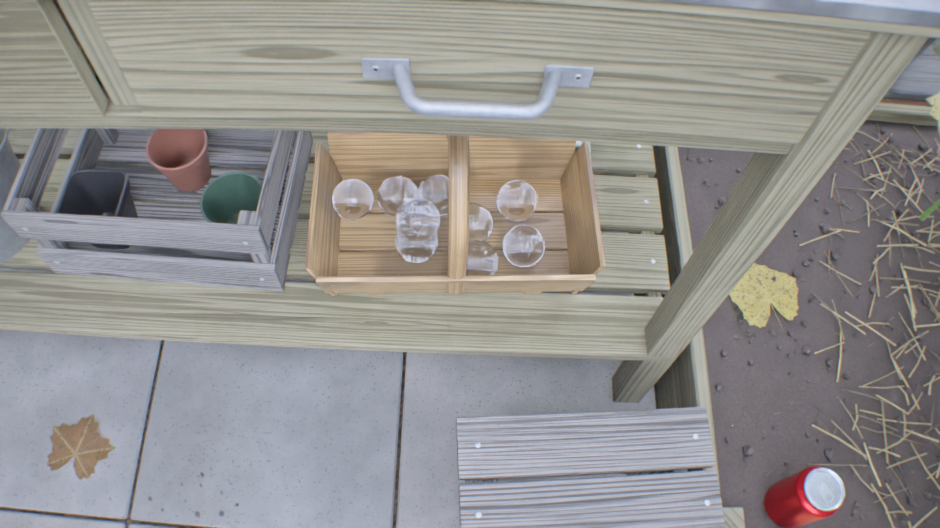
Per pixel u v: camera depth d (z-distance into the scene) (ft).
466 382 3.930
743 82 1.618
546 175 3.586
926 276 3.705
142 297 3.340
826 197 3.932
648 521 2.717
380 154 3.471
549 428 2.883
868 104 1.691
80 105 1.763
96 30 1.598
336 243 3.382
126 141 3.716
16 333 4.002
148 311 3.308
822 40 1.481
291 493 3.641
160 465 3.684
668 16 1.456
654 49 1.544
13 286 3.352
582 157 3.384
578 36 1.523
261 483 3.660
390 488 3.666
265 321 3.298
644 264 3.470
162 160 3.507
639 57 1.569
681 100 1.688
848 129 1.782
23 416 3.777
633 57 1.570
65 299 3.327
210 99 1.742
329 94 1.720
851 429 3.304
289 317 3.310
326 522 3.579
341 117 1.797
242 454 3.726
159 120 1.861
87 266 3.273
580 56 1.577
